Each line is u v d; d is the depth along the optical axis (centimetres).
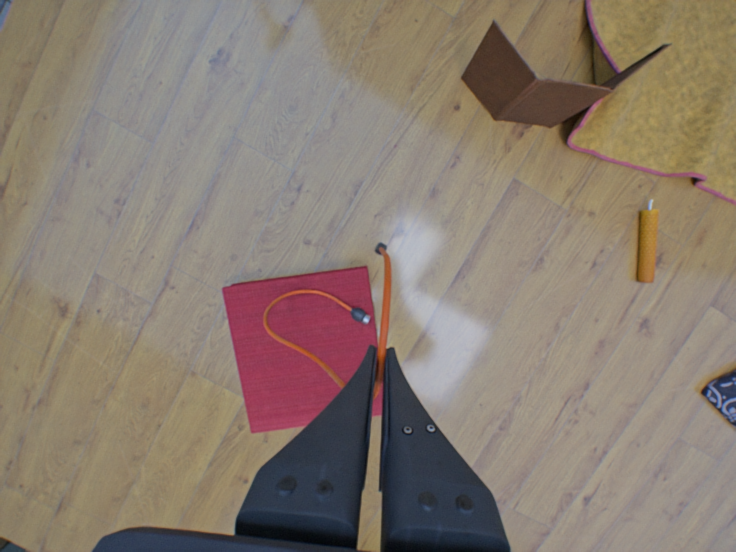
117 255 40.7
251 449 44.5
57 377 42.6
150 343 42.2
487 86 35.6
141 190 39.7
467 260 41.6
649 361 43.9
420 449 8.9
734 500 47.2
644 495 46.7
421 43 38.1
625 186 40.7
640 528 47.4
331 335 39.7
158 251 40.7
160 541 5.9
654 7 36.7
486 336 43.0
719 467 46.4
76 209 39.8
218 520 45.9
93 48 37.4
